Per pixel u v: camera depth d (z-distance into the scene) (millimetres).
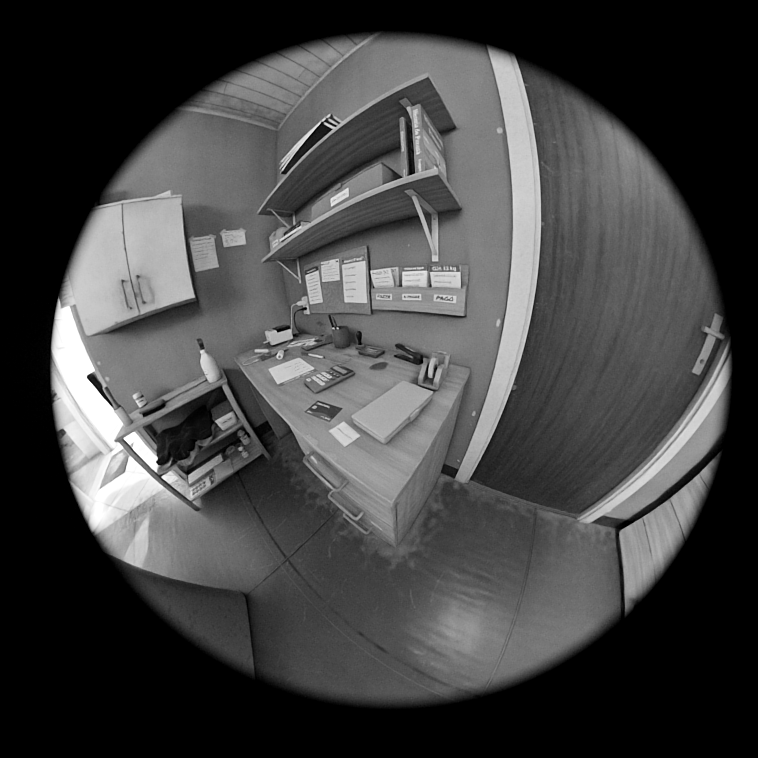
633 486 263
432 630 245
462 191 348
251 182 587
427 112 187
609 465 359
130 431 280
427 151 229
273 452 1058
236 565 374
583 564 275
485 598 321
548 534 478
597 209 178
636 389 259
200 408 744
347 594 381
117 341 287
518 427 583
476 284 466
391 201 352
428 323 619
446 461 871
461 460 803
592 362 346
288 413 384
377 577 455
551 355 427
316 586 394
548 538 461
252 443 1009
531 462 592
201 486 621
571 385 411
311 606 312
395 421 330
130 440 736
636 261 165
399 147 344
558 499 548
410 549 567
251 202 660
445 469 905
